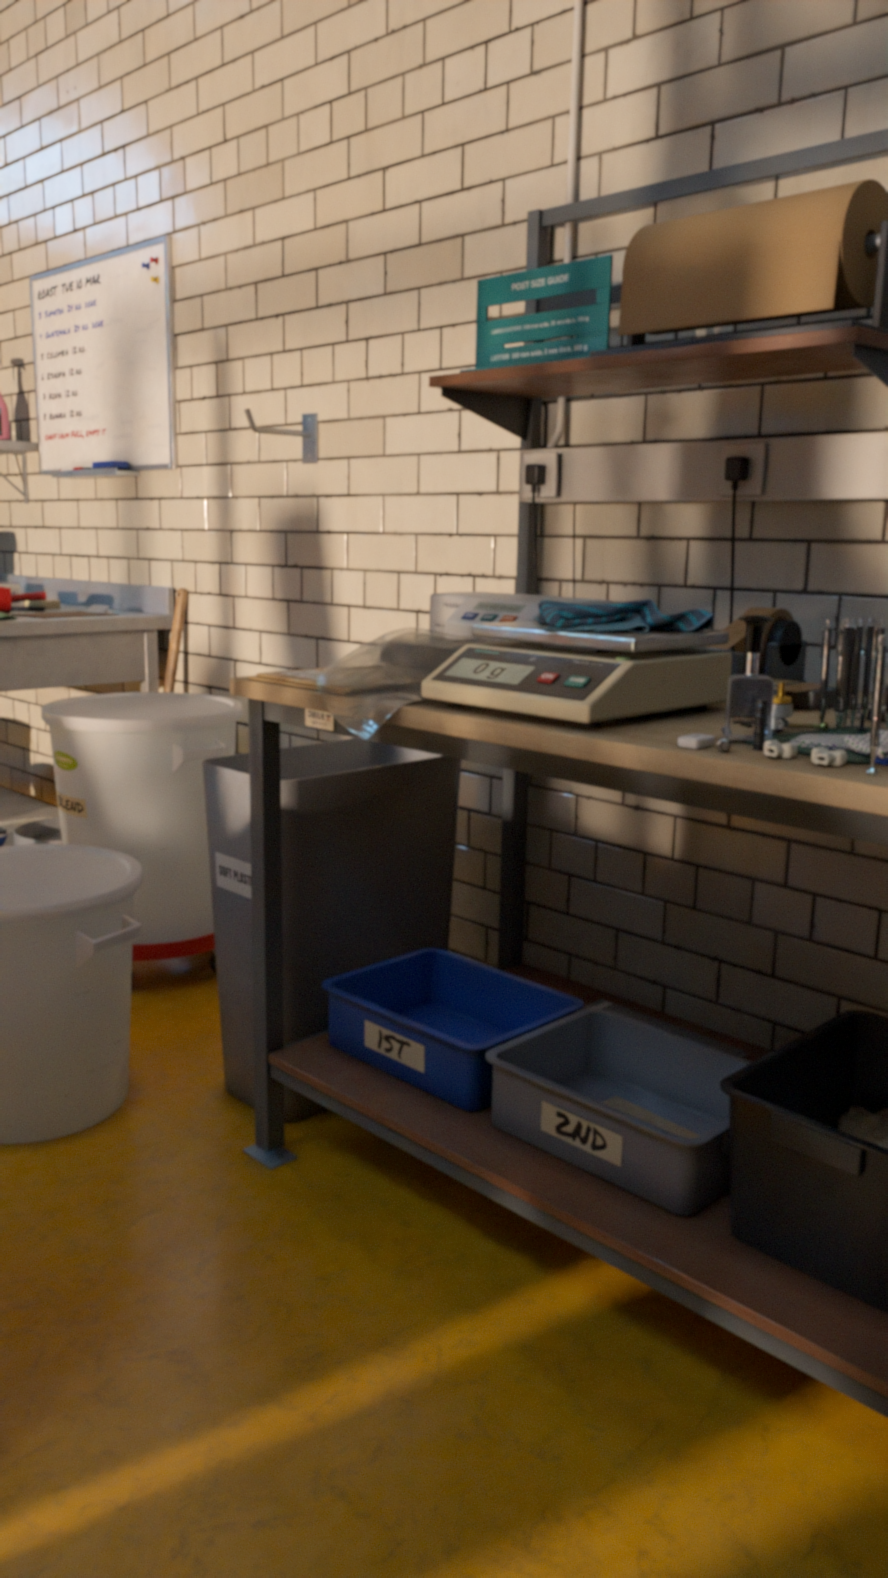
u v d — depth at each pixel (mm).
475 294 2479
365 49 2610
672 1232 1608
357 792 2274
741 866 2206
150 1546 1358
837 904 2076
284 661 3124
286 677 1912
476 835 2698
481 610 2051
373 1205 2055
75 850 2502
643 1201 1682
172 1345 1693
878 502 1926
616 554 2312
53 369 3760
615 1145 1704
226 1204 2050
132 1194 2076
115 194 3394
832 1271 1487
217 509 3247
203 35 3009
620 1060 2028
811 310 1678
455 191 2480
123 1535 1372
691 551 2190
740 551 2118
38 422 3869
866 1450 1520
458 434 2568
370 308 2710
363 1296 1809
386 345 2689
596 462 2213
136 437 3467
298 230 2851
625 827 2388
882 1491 1455
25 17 3614
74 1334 1713
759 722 1389
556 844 2527
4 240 3900
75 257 3597
